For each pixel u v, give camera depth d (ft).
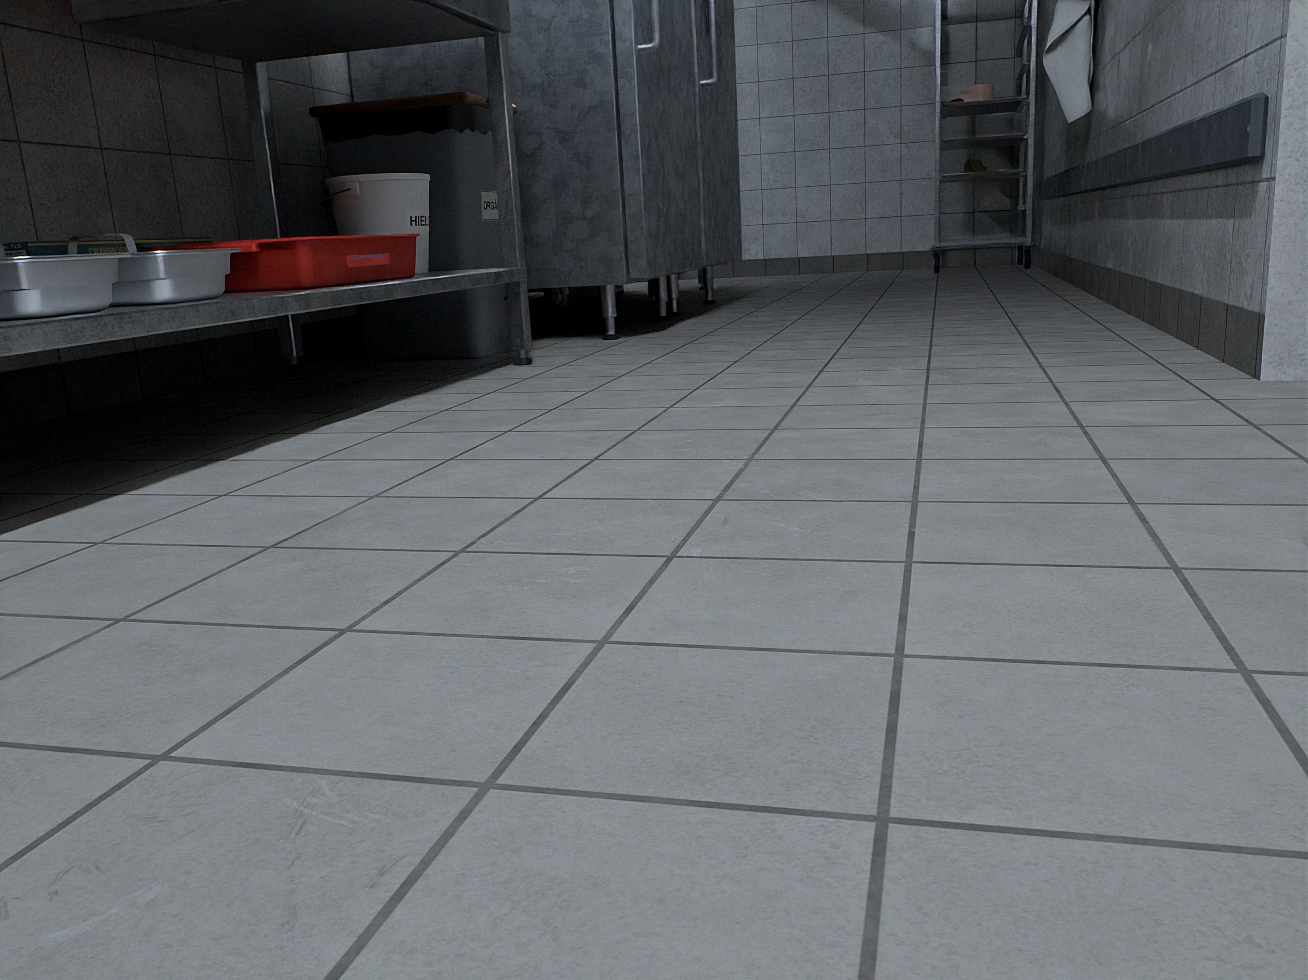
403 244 6.444
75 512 4.023
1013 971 1.292
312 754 1.960
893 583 2.704
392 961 1.376
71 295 3.996
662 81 9.710
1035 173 18.788
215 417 6.262
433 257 8.488
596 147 9.101
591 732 1.983
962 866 1.507
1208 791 1.663
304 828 1.708
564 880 1.528
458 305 8.554
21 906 1.542
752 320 10.832
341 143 8.404
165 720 2.142
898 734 1.906
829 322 10.107
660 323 11.121
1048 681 2.086
